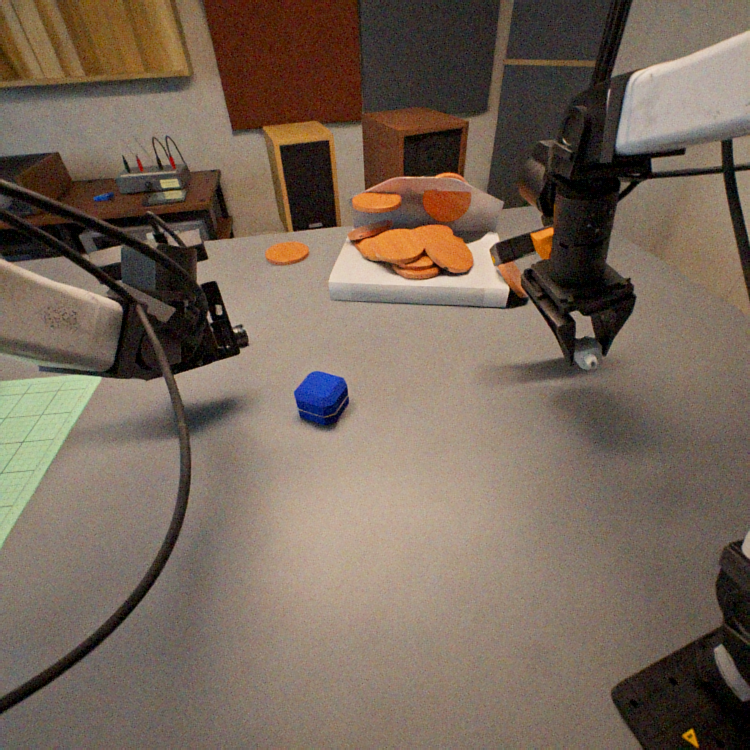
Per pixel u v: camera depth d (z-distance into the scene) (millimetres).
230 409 593
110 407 604
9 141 1673
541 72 1727
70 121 1667
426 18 1622
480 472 499
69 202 1520
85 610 397
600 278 459
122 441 555
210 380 642
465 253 796
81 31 1496
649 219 1530
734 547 283
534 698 335
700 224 1336
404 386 616
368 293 781
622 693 328
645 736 308
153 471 516
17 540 454
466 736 319
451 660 357
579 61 1636
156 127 1731
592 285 460
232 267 926
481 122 1944
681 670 337
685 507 455
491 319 739
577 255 434
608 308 457
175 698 343
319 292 831
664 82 288
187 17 1532
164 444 548
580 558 418
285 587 407
